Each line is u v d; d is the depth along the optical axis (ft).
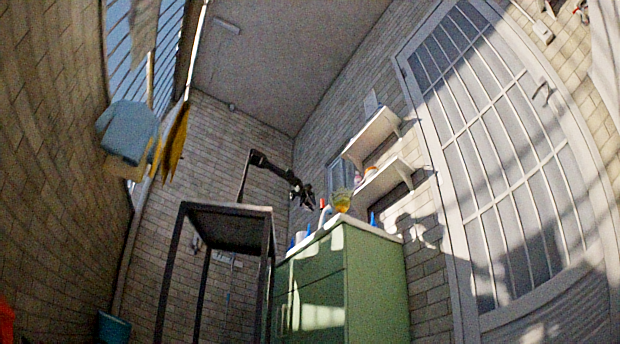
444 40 4.051
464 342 2.277
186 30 6.276
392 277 3.448
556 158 1.577
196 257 6.636
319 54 8.052
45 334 1.129
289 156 10.700
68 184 1.975
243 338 6.370
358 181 5.191
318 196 7.506
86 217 2.708
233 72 8.678
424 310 3.089
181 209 3.155
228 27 7.116
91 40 1.720
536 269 1.627
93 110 2.342
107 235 3.867
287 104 9.825
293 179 4.883
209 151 8.441
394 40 5.751
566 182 1.381
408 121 4.628
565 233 1.300
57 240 1.739
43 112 1.132
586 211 1.004
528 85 2.117
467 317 2.387
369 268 3.243
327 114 8.592
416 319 3.164
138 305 4.940
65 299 1.904
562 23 1.266
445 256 3.046
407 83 4.944
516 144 2.291
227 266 7.114
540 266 1.578
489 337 1.968
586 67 0.931
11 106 0.556
